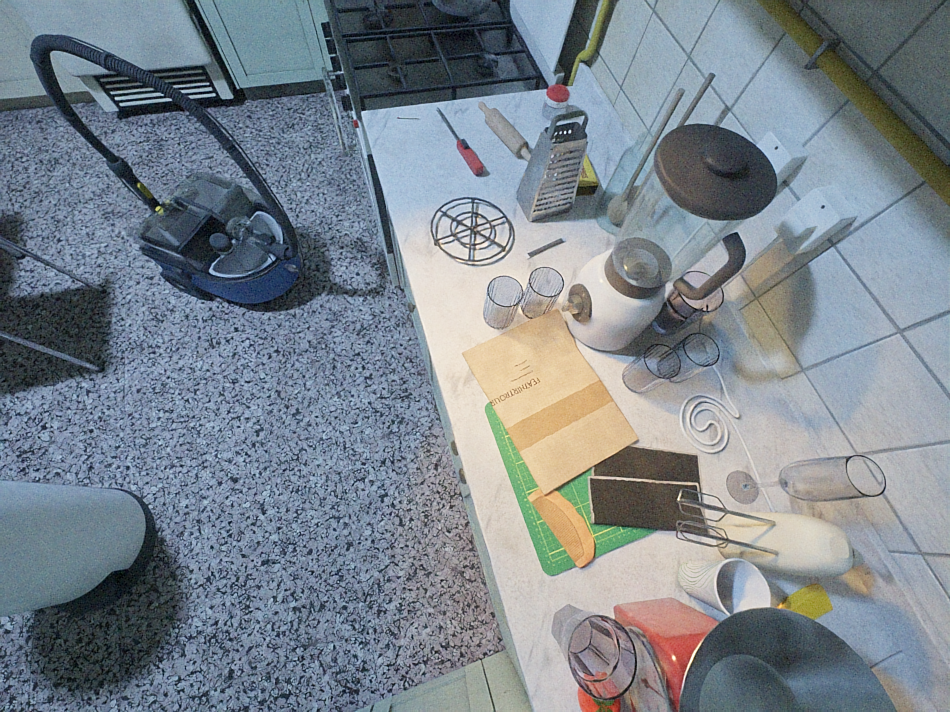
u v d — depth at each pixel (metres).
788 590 0.623
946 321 0.476
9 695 1.146
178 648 1.222
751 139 0.651
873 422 0.580
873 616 0.619
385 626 1.291
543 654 0.562
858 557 0.502
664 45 0.769
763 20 0.588
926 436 0.523
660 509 0.648
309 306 1.712
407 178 0.883
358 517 1.408
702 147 0.455
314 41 1.955
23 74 1.845
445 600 1.334
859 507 0.623
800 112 0.571
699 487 0.672
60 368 1.517
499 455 0.664
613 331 0.681
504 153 0.940
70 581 1.080
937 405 0.504
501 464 0.659
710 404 0.735
